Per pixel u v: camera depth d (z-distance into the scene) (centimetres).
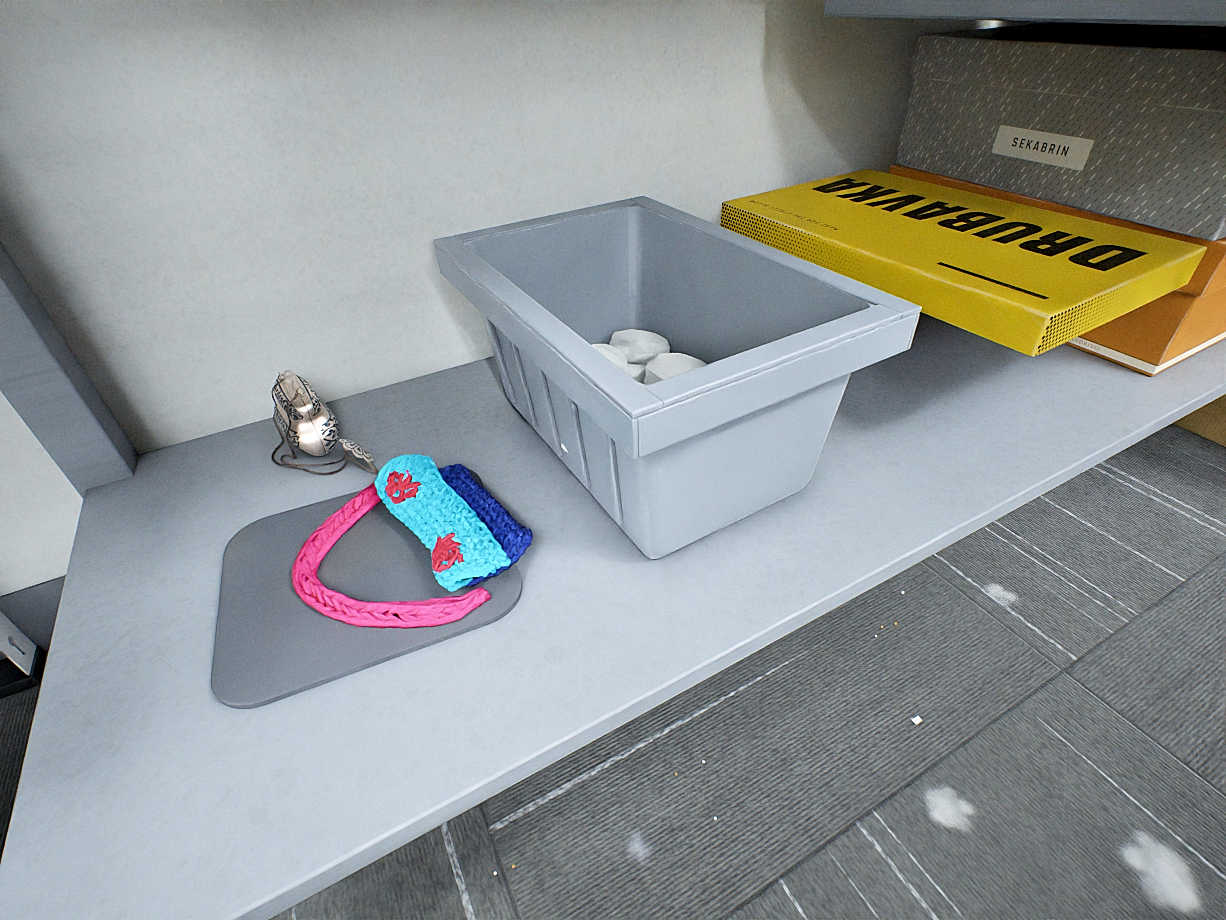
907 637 58.6
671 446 33.5
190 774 30.8
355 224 54.6
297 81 47.4
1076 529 68.9
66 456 47.4
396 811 29.0
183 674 35.4
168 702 34.0
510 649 35.9
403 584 39.6
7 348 42.2
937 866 43.6
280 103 47.6
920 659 56.7
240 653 35.9
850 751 50.3
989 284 43.9
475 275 42.3
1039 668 55.5
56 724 33.2
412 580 39.8
